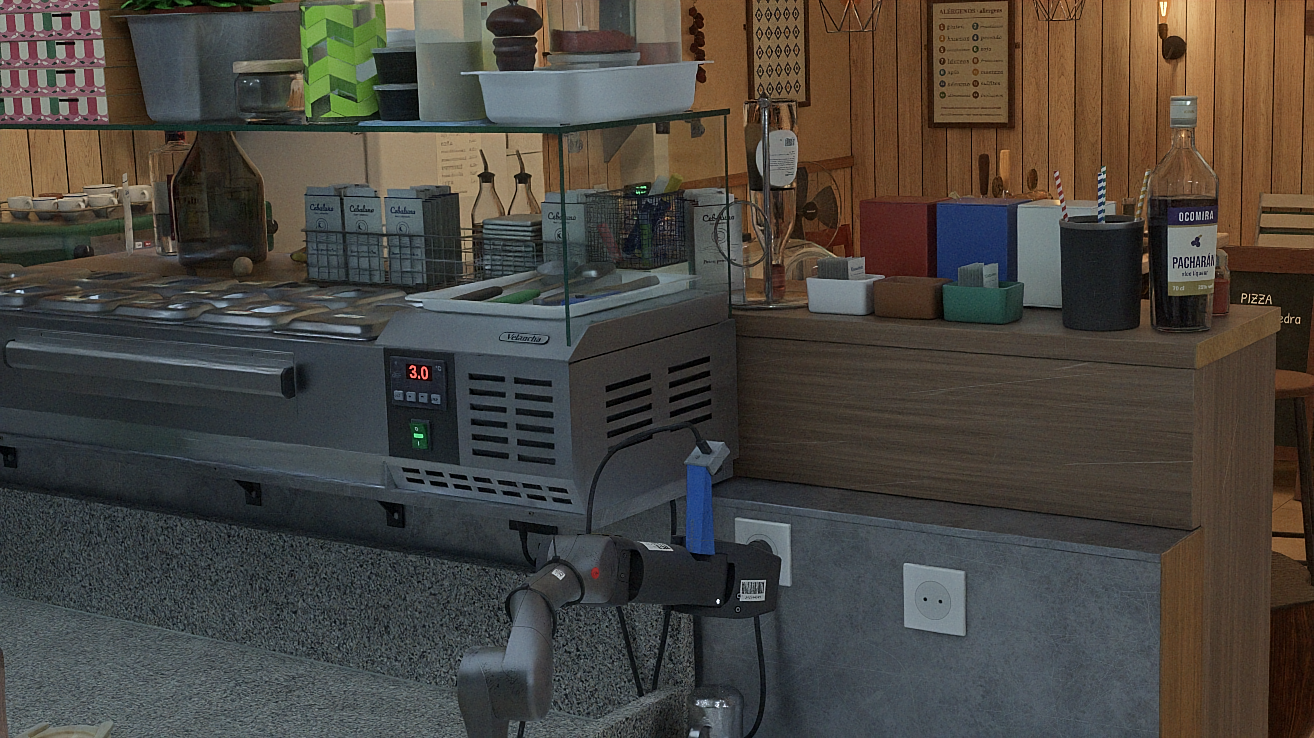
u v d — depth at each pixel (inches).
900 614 99.87
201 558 126.37
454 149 237.84
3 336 118.90
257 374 105.66
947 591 97.72
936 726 99.75
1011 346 98.80
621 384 99.35
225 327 109.43
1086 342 96.52
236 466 110.41
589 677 109.92
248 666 121.62
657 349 101.31
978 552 96.82
